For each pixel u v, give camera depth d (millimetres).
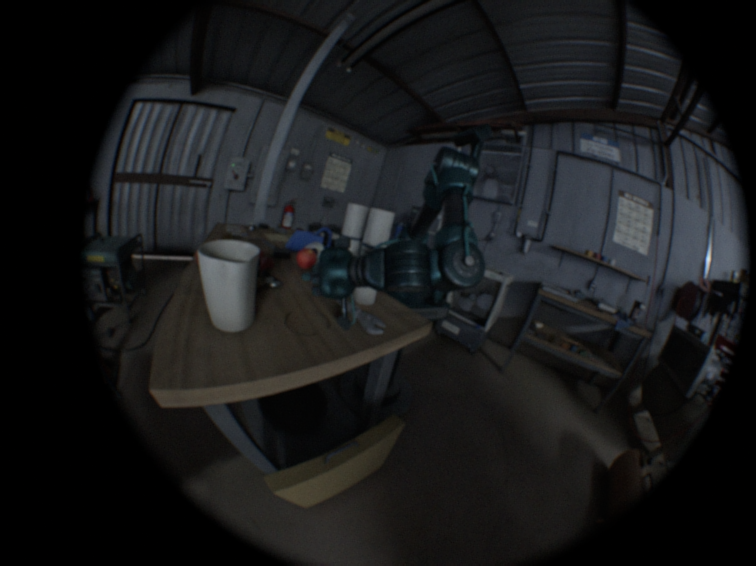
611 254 1280
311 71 777
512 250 2008
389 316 459
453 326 1795
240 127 1388
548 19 418
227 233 558
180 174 993
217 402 104
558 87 1217
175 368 76
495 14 588
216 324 187
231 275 184
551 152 1659
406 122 2587
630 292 1100
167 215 974
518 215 1885
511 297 1993
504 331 2012
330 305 423
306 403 603
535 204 1834
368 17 726
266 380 168
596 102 1111
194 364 107
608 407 794
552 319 1672
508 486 394
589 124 1331
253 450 170
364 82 1670
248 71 929
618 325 846
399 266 278
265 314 293
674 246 688
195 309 188
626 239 1152
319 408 605
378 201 3454
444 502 344
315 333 307
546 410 965
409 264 277
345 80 1596
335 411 629
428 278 291
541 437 708
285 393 599
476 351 1787
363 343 328
